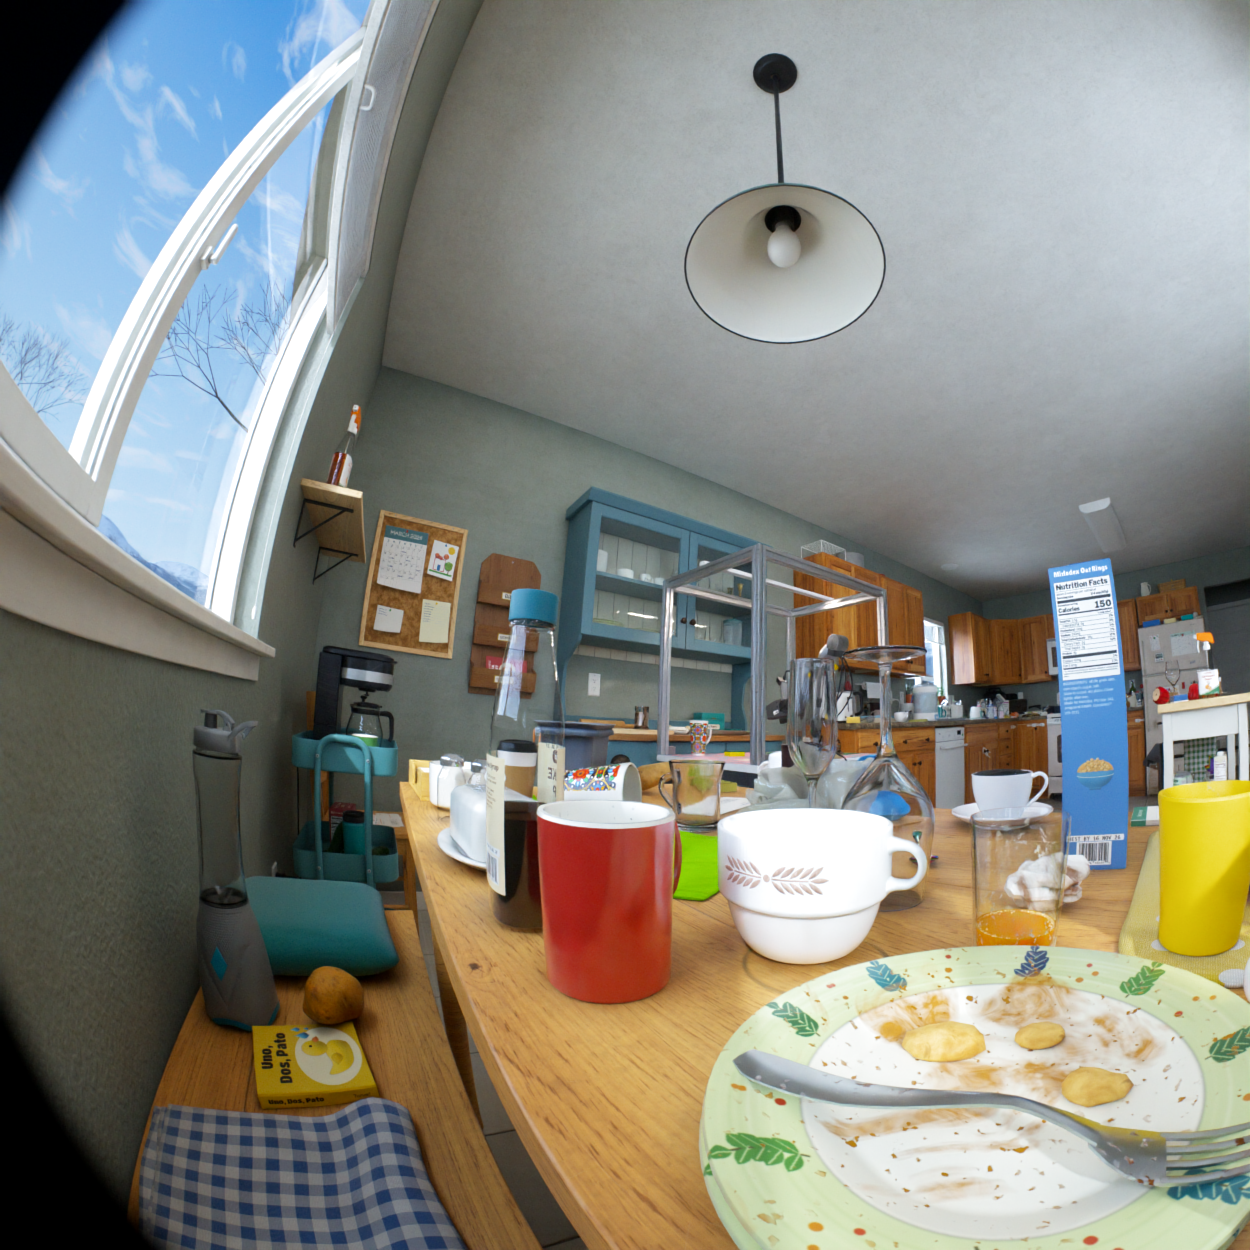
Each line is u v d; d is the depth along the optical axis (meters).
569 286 1.688
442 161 1.043
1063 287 1.538
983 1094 0.091
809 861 0.257
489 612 2.226
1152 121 0.758
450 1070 0.390
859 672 4.086
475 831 0.390
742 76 0.935
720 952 0.287
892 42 0.797
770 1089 0.123
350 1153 0.188
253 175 0.304
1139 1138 0.060
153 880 0.253
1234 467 2.478
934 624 5.372
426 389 2.098
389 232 1.060
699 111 1.042
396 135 0.669
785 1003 0.177
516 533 2.385
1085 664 0.414
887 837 0.283
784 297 0.853
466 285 1.588
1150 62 0.580
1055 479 3.080
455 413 2.205
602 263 1.595
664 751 2.173
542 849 0.234
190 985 0.271
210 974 0.262
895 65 0.864
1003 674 5.617
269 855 0.854
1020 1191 0.067
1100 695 0.400
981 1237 0.053
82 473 0.168
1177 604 4.221
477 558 2.226
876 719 3.487
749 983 0.245
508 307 1.748
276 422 0.828
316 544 1.390
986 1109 0.105
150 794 0.286
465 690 2.100
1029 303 1.664
